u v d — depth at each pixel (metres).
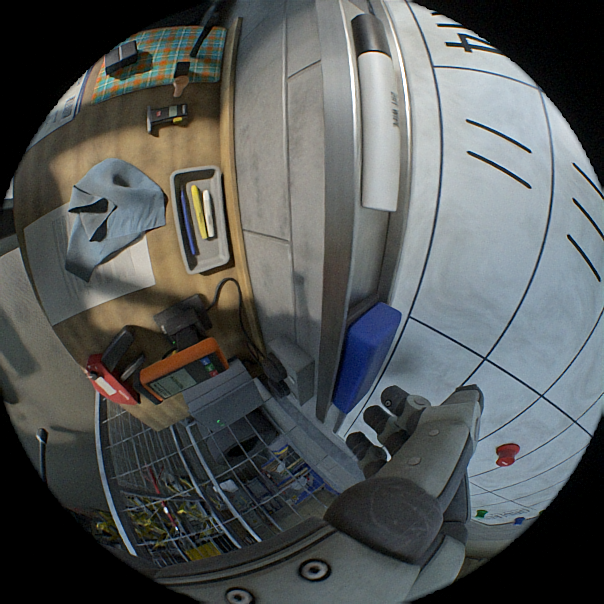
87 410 0.582
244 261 0.357
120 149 0.114
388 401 0.066
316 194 0.162
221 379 0.427
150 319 0.294
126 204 0.168
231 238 0.352
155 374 0.202
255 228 0.284
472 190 0.058
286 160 0.168
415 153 0.073
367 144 0.056
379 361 0.127
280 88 0.111
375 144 0.054
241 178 0.255
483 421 0.085
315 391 0.368
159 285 0.288
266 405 1.333
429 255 0.098
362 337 0.102
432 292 0.106
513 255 0.052
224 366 0.276
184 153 0.207
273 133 0.159
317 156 0.138
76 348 0.159
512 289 0.058
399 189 0.091
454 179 0.064
